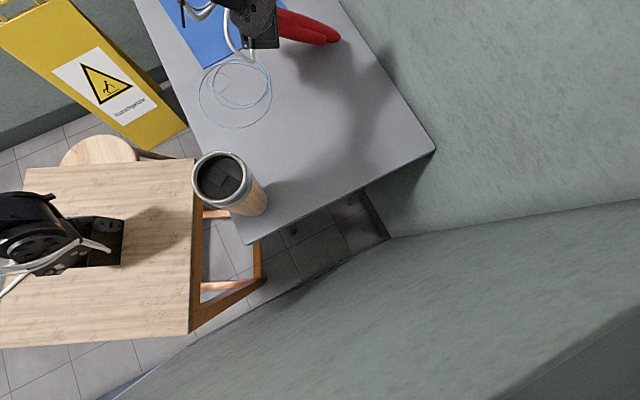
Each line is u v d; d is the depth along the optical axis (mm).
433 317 236
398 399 158
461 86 395
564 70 266
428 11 387
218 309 580
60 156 1302
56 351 1103
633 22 209
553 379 113
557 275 200
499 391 128
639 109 229
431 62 429
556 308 165
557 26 255
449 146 486
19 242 302
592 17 229
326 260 1182
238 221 488
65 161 817
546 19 260
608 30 224
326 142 523
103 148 828
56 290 457
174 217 485
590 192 298
